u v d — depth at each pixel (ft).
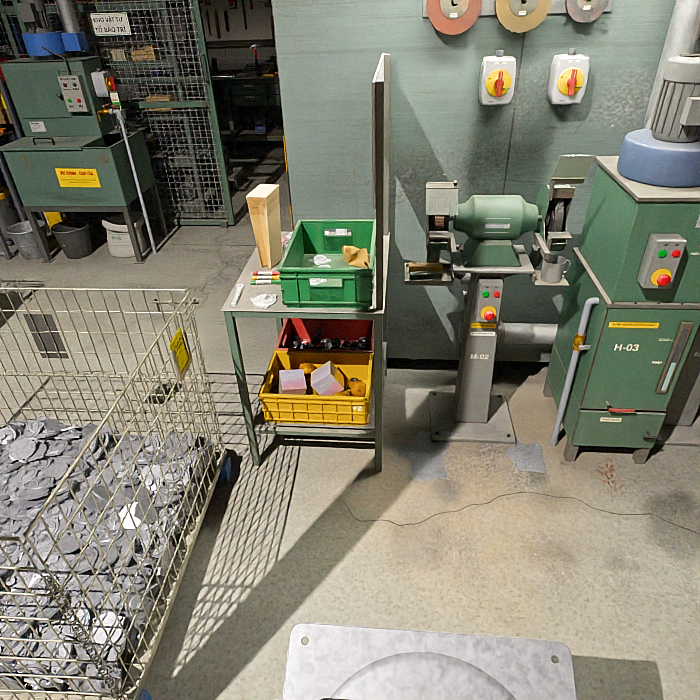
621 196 5.933
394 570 6.260
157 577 5.274
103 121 12.823
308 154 7.477
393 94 6.946
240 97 20.732
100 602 5.127
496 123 7.034
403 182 7.581
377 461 7.415
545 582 6.076
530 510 6.901
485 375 7.667
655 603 5.834
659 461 7.519
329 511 6.989
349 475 7.488
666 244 5.491
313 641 2.410
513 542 6.519
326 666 2.360
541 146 7.145
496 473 7.433
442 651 2.357
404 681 2.298
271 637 5.662
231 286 12.326
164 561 5.674
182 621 5.836
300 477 7.486
